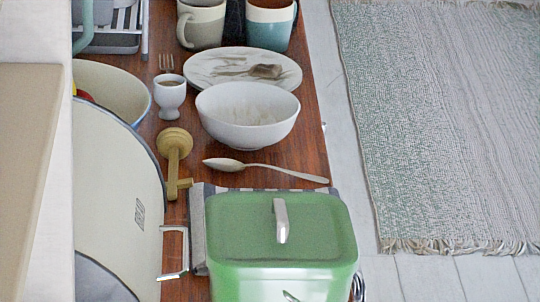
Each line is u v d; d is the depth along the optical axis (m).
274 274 1.531
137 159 1.801
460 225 3.681
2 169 0.945
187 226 1.876
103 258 1.531
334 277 1.540
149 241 1.686
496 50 4.769
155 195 1.808
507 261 3.546
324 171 2.038
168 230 1.769
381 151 4.043
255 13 2.375
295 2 2.456
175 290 1.735
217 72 2.304
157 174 1.867
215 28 2.380
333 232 1.609
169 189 1.938
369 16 4.985
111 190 1.669
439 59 4.670
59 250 1.192
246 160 2.056
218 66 2.323
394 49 4.729
